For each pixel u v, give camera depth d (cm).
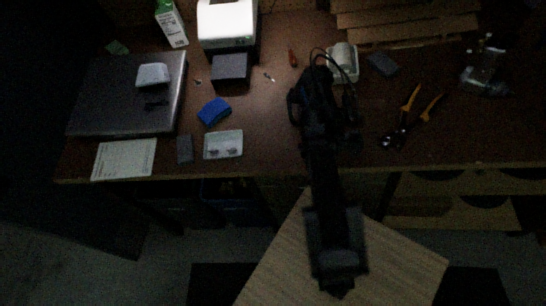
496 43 88.4
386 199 128.4
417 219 162.8
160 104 109.8
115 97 115.3
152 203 147.7
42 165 127.8
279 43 125.0
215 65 116.8
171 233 185.1
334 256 50.2
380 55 111.5
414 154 96.9
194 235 191.2
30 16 123.4
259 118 111.1
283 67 119.5
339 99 109.5
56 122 132.5
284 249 91.2
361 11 120.7
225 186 158.7
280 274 88.4
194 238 190.4
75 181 113.3
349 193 122.1
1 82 114.5
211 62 122.6
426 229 173.4
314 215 49.3
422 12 115.8
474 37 112.0
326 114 82.1
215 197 162.3
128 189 176.4
